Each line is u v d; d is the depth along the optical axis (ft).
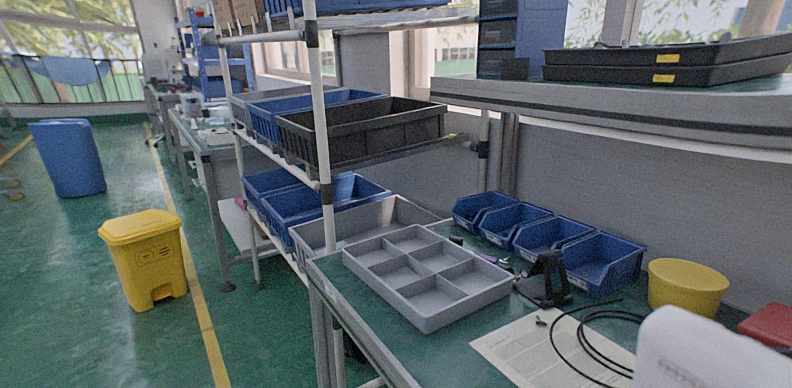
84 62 24.129
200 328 6.693
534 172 4.094
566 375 2.170
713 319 2.605
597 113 2.324
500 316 2.634
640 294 2.842
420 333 2.494
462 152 4.969
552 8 3.173
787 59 2.351
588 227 3.308
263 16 4.155
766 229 2.690
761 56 2.247
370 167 7.187
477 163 4.777
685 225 3.033
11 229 10.738
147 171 15.385
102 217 11.261
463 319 2.611
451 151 5.147
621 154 3.323
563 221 3.474
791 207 2.594
